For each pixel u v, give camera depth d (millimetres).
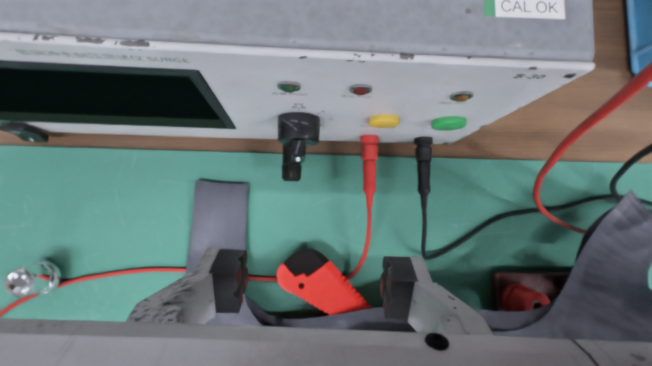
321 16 154
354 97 202
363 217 317
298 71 169
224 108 225
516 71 166
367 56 156
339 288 292
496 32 160
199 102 209
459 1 160
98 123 257
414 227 320
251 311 299
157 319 105
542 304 283
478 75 171
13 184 297
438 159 327
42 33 147
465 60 159
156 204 304
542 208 264
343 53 155
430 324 124
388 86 185
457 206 324
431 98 202
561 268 326
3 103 217
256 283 305
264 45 153
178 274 300
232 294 131
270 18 152
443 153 330
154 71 168
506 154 335
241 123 258
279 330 95
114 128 277
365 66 162
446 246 320
